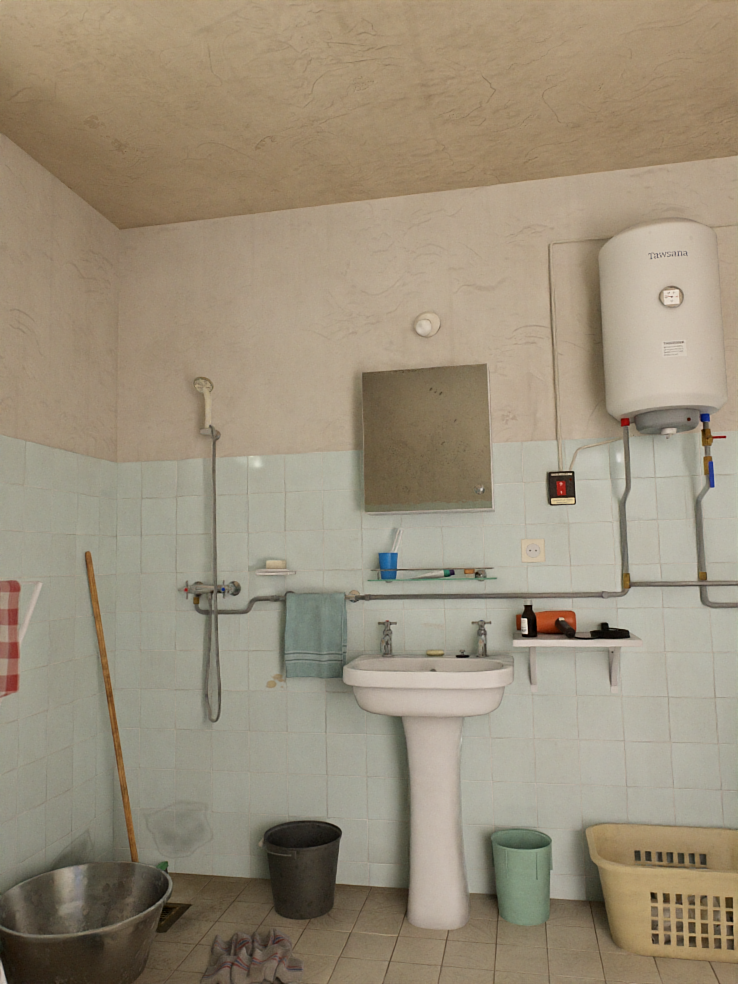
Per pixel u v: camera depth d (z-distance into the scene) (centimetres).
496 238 284.9
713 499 260.2
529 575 270.5
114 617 301.1
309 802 279.2
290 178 279.2
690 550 260.2
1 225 244.3
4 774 234.5
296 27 200.8
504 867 243.6
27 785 245.0
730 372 263.5
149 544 301.8
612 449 268.6
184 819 288.4
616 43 209.6
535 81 225.5
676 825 253.2
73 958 197.0
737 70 222.3
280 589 289.0
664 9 196.9
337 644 272.9
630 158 270.0
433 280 288.4
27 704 246.5
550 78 224.2
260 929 241.2
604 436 270.2
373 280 293.4
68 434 276.2
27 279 256.4
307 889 246.9
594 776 259.9
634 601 262.4
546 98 233.9
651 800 255.5
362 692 238.6
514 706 267.4
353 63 215.7
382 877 271.4
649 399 231.1
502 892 244.6
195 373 305.2
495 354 281.0
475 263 285.7
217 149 258.8
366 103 234.6
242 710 287.6
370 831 273.7
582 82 226.4
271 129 247.5
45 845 252.8
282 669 285.9
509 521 273.6
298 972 210.9
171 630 296.5
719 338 233.4
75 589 275.8
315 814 278.4
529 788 263.9
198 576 296.3
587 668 263.6
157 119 240.7
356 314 293.5
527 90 229.7
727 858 244.1
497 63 217.0
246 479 295.8
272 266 302.6
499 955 222.3
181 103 232.7
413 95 231.1
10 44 205.1
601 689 262.0
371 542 283.4
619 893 221.8
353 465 287.5
